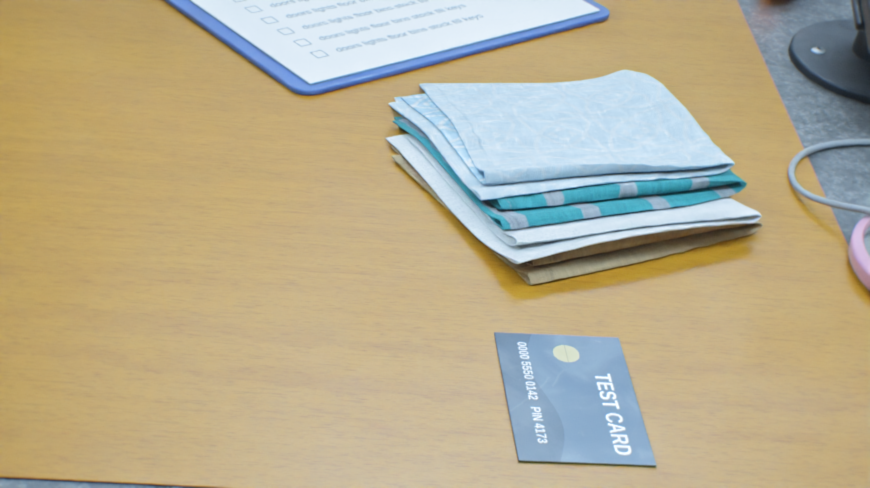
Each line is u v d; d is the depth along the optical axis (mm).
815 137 936
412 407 690
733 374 736
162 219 788
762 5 1082
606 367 727
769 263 817
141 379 685
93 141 840
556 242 789
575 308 765
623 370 727
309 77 914
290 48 941
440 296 760
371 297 753
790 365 747
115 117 863
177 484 635
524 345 734
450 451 669
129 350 701
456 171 828
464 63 962
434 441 673
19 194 792
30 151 825
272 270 762
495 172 815
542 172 821
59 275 740
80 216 782
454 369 715
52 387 675
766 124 940
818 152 922
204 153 843
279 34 954
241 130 867
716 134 924
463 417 688
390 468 656
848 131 947
